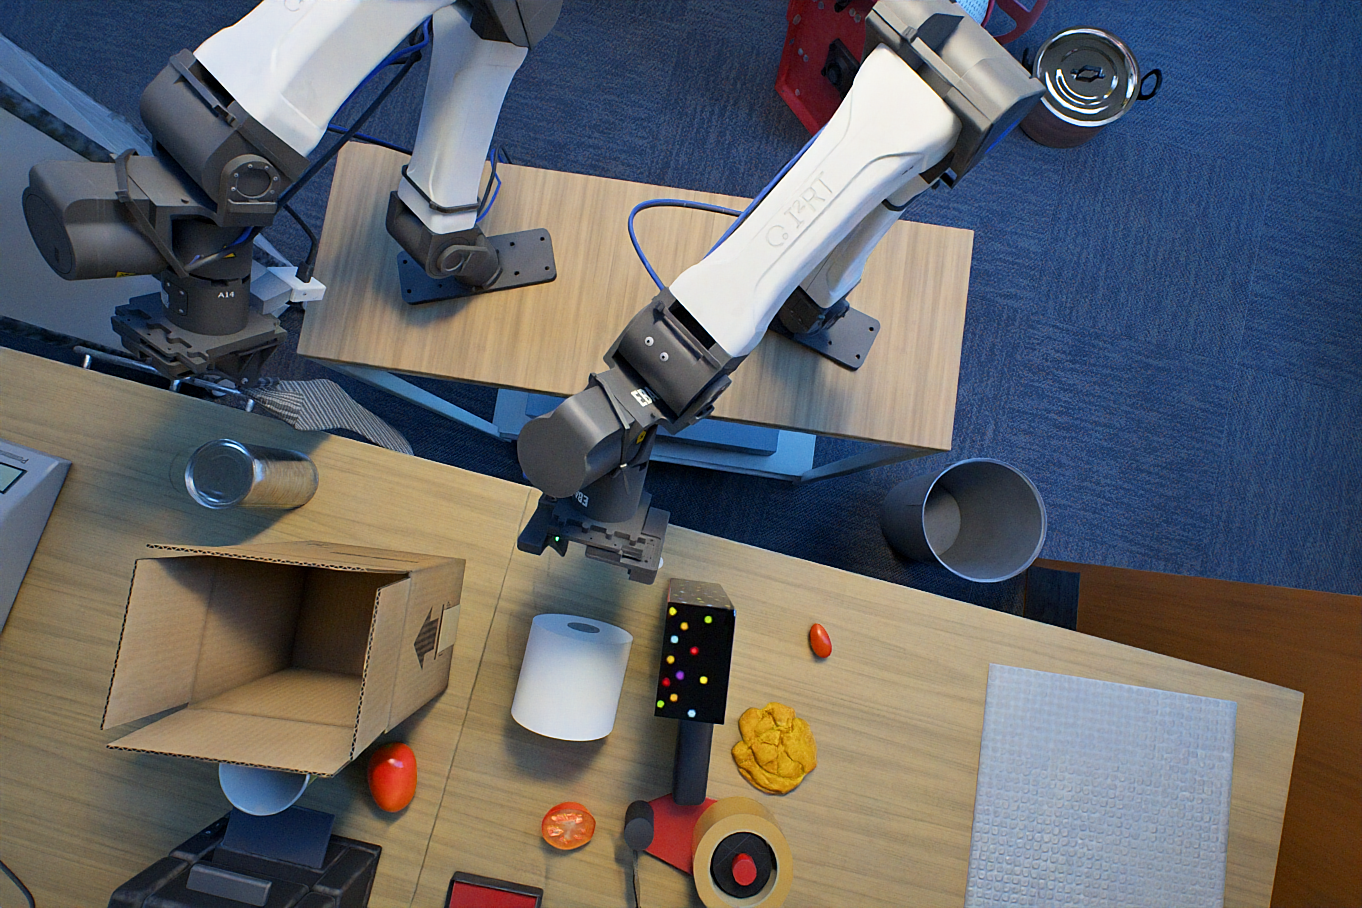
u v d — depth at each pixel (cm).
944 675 71.3
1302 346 167.0
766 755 68.0
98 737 70.5
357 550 67.5
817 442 164.5
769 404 73.8
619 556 46.2
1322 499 163.2
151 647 51.8
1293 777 87.8
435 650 65.8
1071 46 162.1
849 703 71.0
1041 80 161.4
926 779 70.2
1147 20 175.9
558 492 39.1
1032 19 150.8
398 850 69.4
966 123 30.7
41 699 70.9
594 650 60.6
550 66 174.4
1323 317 167.8
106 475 73.3
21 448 71.0
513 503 73.1
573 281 75.2
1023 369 166.4
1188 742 70.5
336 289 75.0
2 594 69.4
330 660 70.9
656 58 174.7
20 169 94.4
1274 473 163.8
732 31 175.5
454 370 74.1
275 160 40.7
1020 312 167.9
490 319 74.7
